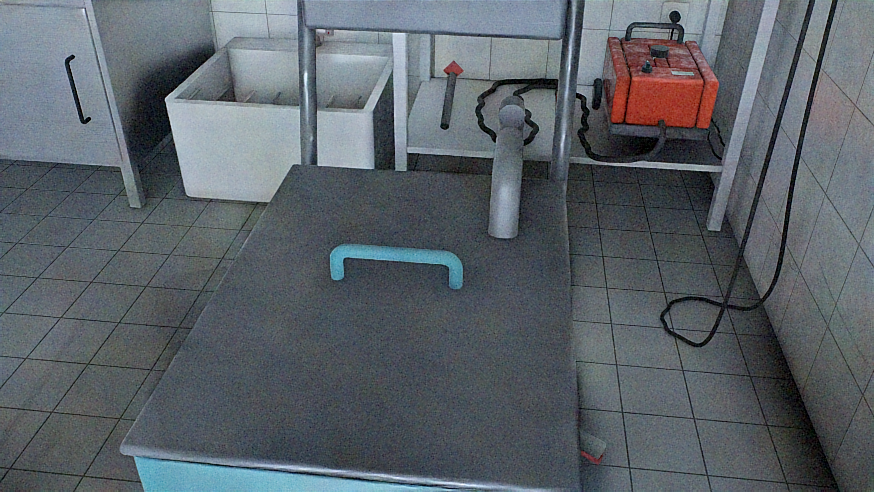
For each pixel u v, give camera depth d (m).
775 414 1.590
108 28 2.001
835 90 1.572
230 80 2.595
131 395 1.611
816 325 1.582
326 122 2.135
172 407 0.697
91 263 2.026
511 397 0.715
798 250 1.708
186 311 1.857
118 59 2.062
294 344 0.775
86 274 1.983
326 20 1.043
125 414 1.564
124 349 1.735
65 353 1.721
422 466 0.643
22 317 1.828
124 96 2.108
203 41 2.608
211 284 1.953
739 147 2.060
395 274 0.882
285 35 2.668
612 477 1.444
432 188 1.060
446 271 0.889
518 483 0.630
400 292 0.853
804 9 1.778
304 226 0.970
